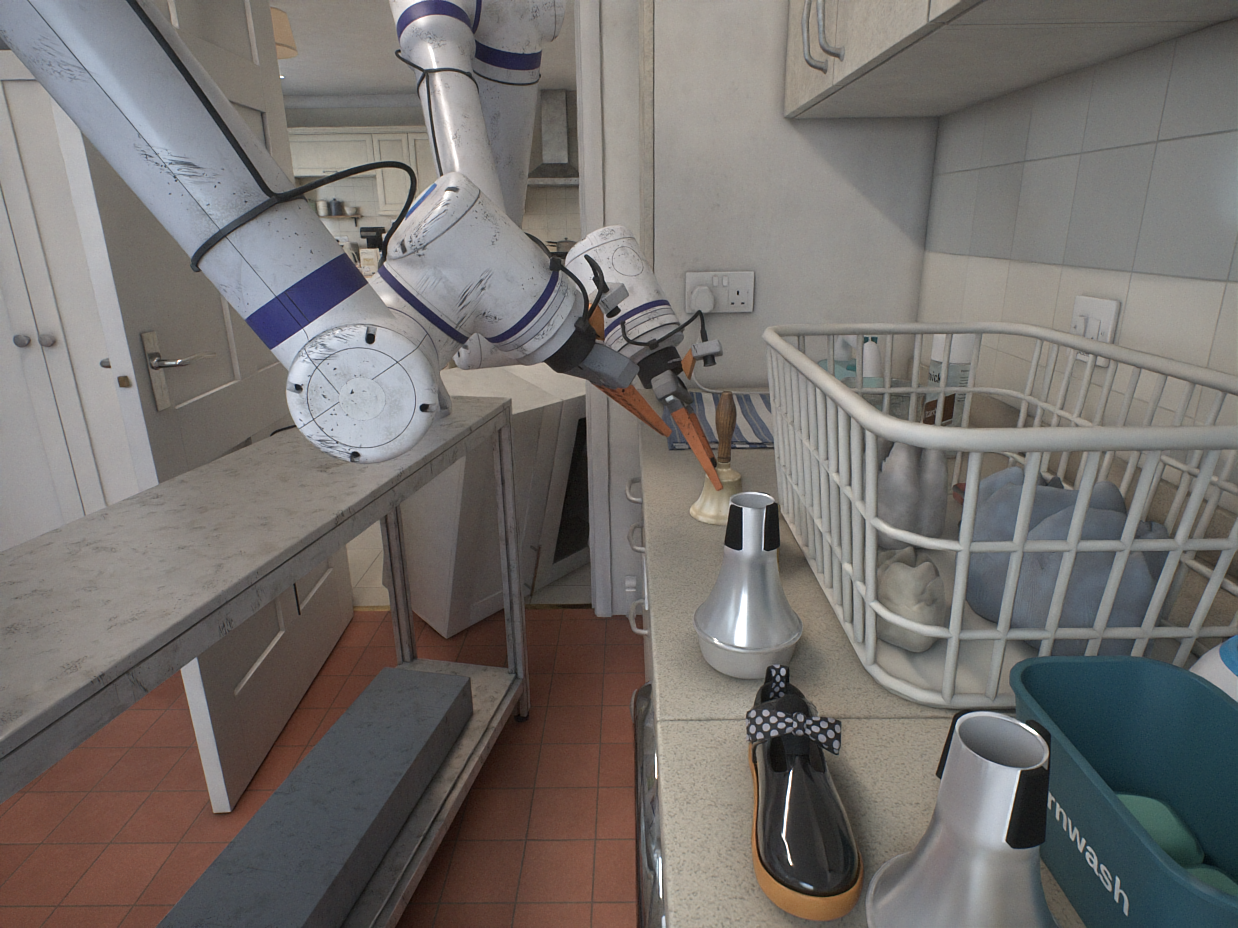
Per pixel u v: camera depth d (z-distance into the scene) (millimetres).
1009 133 1185
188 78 435
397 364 491
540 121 7319
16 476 1965
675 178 1489
